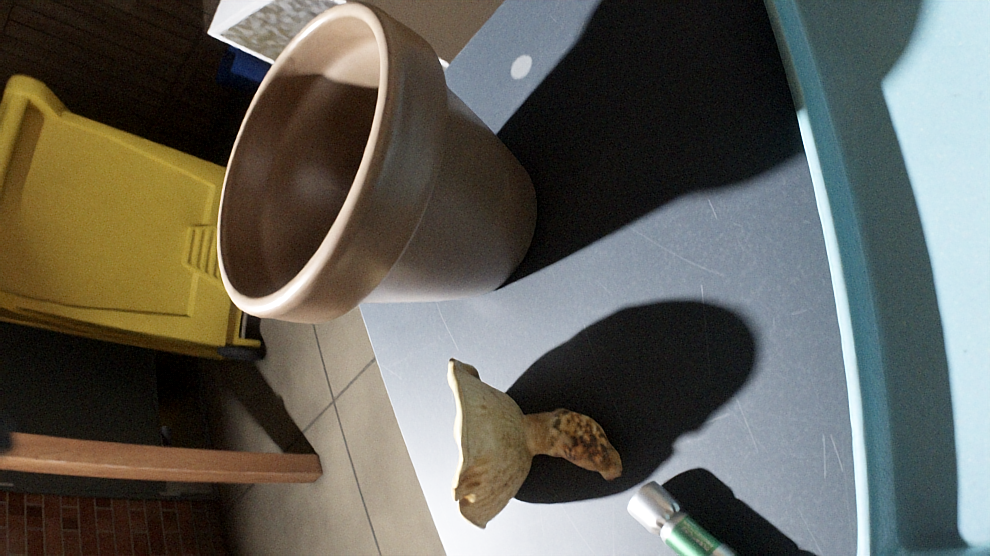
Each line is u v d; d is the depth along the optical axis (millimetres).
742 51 190
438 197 176
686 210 193
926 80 140
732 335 173
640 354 193
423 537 1567
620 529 182
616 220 212
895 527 122
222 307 2267
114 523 2035
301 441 2086
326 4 1006
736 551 154
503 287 242
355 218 150
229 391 2599
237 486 2372
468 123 193
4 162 1566
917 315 132
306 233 235
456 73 297
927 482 120
